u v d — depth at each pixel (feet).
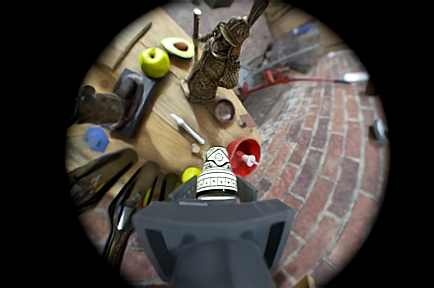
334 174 0.665
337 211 0.474
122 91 0.315
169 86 0.647
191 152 1.009
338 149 0.729
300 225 0.660
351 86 0.750
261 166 1.502
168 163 0.886
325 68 1.513
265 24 2.921
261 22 2.738
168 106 0.714
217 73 0.404
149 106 0.611
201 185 0.411
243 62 3.462
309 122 1.250
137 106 0.482
